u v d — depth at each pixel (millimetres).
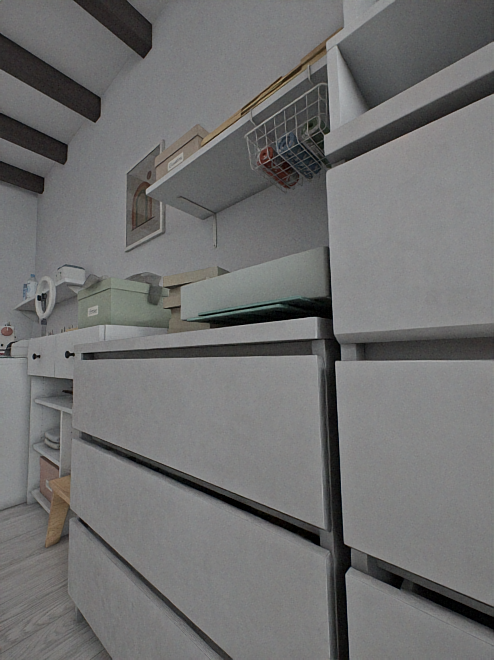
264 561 374
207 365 465
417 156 279
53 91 1890
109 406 687
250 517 404
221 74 1232
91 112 2058
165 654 501
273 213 1013
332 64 355
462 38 349
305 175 781
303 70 637
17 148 2589
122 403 646
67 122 2318
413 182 281
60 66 1875
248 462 400
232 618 405
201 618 446
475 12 323
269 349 447
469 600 277
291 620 345
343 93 358
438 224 265
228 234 1158
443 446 255
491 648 228
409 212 282
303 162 719
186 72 1404
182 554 484
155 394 560
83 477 768
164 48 1551
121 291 1036
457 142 259
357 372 307
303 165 741
